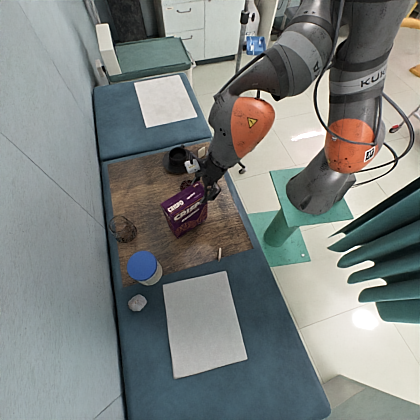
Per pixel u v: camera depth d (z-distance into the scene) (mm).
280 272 1547
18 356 368
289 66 492
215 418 654
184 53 1549
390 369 1298
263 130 529
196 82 2525
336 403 1034
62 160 726
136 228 929
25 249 448
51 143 682
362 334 1378
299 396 680
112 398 637
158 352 727
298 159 2019
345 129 666
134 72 1438
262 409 665
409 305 980
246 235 920
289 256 1588
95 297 697
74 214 707
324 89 2493
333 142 706
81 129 1005
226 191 1019
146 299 802
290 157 2031
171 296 798
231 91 552
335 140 698
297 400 676
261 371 707
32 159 558
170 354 725
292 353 731
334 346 1346
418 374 1288
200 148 1137
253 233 931
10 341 361
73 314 553
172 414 657
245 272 852
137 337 746
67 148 792
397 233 911
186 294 803
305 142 2117
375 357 1324
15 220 443
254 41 1249
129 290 816
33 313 425
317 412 664
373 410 888
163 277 839
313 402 674
